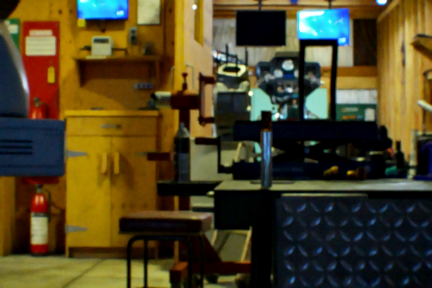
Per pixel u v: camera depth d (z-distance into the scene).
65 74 6.958
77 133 6.528
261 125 1.541
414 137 5.333
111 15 6.879
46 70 6.950
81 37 6.947
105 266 6.035
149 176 6.505
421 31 10.239
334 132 2.359
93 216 6.512
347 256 1.325
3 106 1.448
